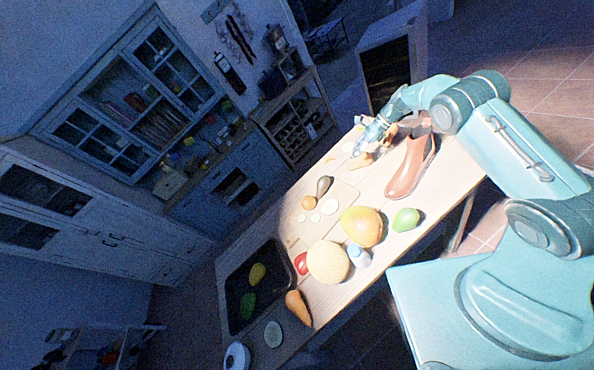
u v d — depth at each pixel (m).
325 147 2.438
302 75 1.950
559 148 1.123
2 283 1.677
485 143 0.303
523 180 0.274
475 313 0.296
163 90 1.616
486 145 0.302
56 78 1.492
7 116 1.475
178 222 2.103
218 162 1.961
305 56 2.269
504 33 1.849
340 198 0.772
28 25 1.320
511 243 0.303
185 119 1.957
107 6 1.432
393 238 0.589
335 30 5.271
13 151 1.249
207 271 2.354
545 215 0.252
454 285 0.364
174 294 2.471
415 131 0.622
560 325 0.235
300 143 2.418
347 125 2.439
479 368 0.296
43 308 1.766
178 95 1.682
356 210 0.598
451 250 1.099
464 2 2.528
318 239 0.720
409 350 0.840
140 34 1.398
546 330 0.242
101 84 1.604
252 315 0.712
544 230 0.255
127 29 1.343
